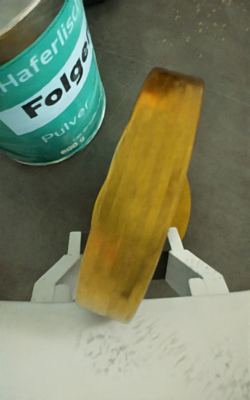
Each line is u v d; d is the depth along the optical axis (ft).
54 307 0.292
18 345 0.253
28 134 0.556
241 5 0.769
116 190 0.193
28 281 0.704
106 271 0.199
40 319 0.277
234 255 0.644
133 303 0.203
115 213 0.192
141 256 0.190
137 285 0.195
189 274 0.364
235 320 0.258
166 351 0.240
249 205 0.661
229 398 0.200
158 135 0.198
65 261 0.387
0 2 0.315
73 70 0.476
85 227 0.710
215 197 0.678
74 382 0.222
